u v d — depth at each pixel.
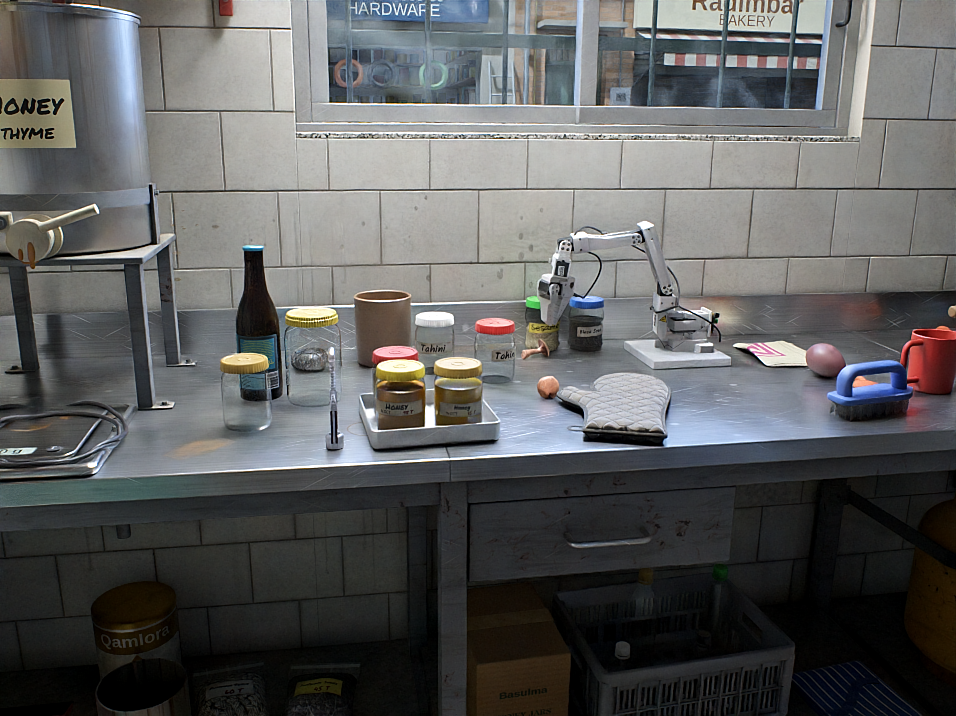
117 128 1.308
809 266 1.893
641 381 1.448
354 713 1.682
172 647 1.689
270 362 1.403
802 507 2.058
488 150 1.709
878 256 1.916
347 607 1.926
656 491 1.291
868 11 1.784
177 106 1.592
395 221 1.716
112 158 1.307
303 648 1.892
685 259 1.841
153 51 1.561
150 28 1.550
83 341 1.663
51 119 1.239
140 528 1.796
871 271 1.921
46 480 1.095
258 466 1.146
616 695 1.550
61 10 1.210
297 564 1.878
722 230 1.836
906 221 1.904
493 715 1.549
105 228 1.317
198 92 1.592
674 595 1.876
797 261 1.885
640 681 1.551
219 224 1.661
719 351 1.687
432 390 1.387
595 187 1.765
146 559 1.817
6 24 1.193
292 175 1.660
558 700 1.572
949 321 1.974
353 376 1.562
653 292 1.848
